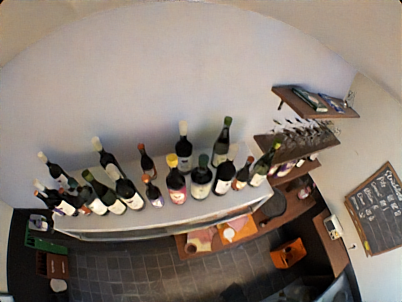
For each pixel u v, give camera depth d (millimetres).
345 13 63
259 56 482
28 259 575
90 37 263
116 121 546
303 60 514
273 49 460
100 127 537
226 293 1285
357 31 84
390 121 417
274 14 272
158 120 615
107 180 654
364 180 712
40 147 450
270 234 1881
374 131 585
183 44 395
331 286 614
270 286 1306
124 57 367
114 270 1339
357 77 615
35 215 730
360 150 752
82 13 159
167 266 1529
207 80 530
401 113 303
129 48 349
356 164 804
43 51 199
